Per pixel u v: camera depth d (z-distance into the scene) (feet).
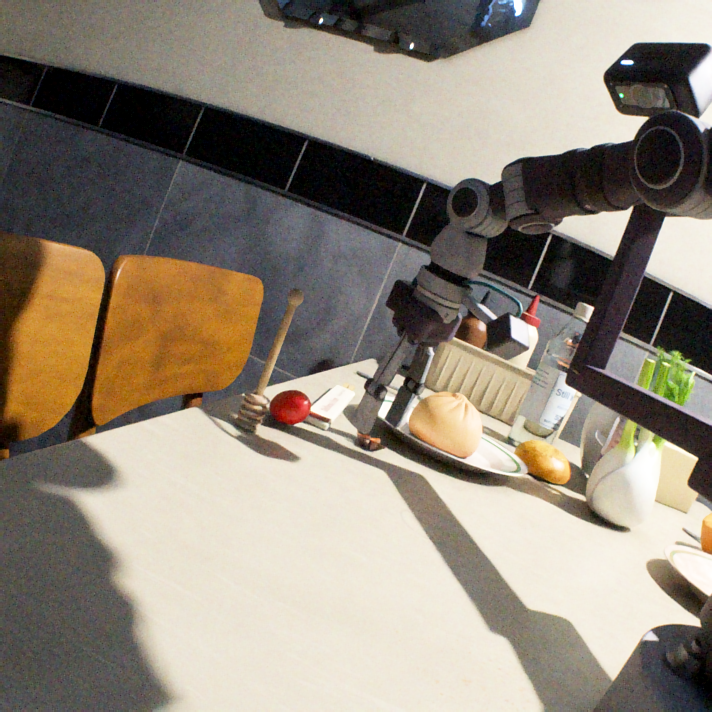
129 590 0.734
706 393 3.487
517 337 1.444
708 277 3.461
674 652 0.772
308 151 3.918
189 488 1.100
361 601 0.959
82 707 0.510
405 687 0.769
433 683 0.800
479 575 1.240
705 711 0.631
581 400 3.663
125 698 0.551
